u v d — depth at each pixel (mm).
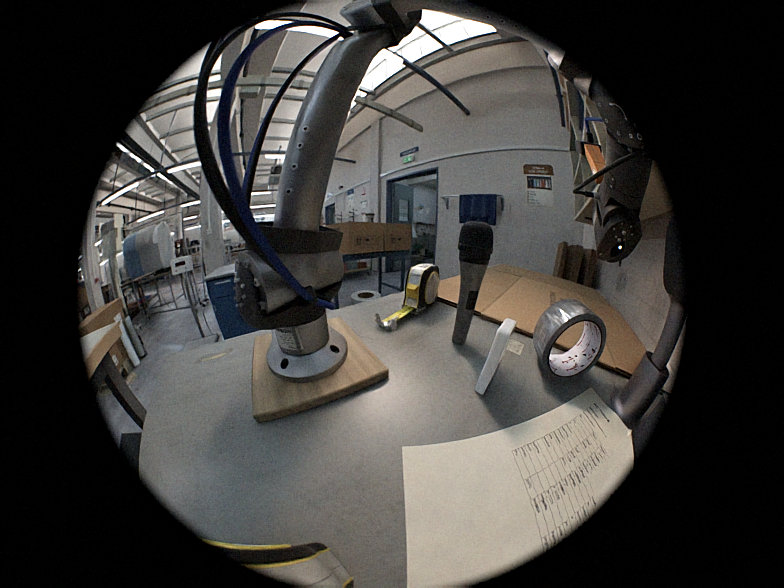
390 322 293
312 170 111
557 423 90
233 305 1030
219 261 2091
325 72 62
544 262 1591
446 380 182
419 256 5817
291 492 62
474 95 1345
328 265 177
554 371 145
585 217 440
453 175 2262
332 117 91
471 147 1854
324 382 162
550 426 91
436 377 188
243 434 96
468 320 228
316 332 174
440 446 107
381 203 3740
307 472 82
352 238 1519
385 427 129
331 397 152
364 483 79
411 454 103
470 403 147
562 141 822
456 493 65
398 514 55
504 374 178
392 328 279
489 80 997
